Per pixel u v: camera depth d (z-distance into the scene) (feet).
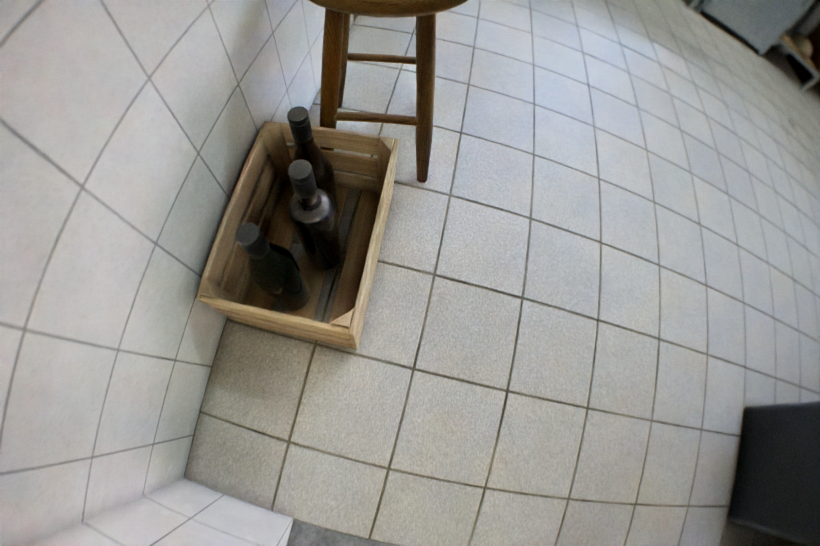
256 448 2.088
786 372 2.137
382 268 2.365
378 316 2.289
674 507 1.920
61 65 0.630
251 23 1.444
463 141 2.625
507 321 2.280
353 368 2.211
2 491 0.682
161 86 1.064
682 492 1.945
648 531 1.889
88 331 1.058
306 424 2.127
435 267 2.375
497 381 2.187
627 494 1.972
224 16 1.223
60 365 0.939
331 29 1.407
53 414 0.920
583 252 2.404
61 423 0.961
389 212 2.465
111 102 0.868
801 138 3.046
